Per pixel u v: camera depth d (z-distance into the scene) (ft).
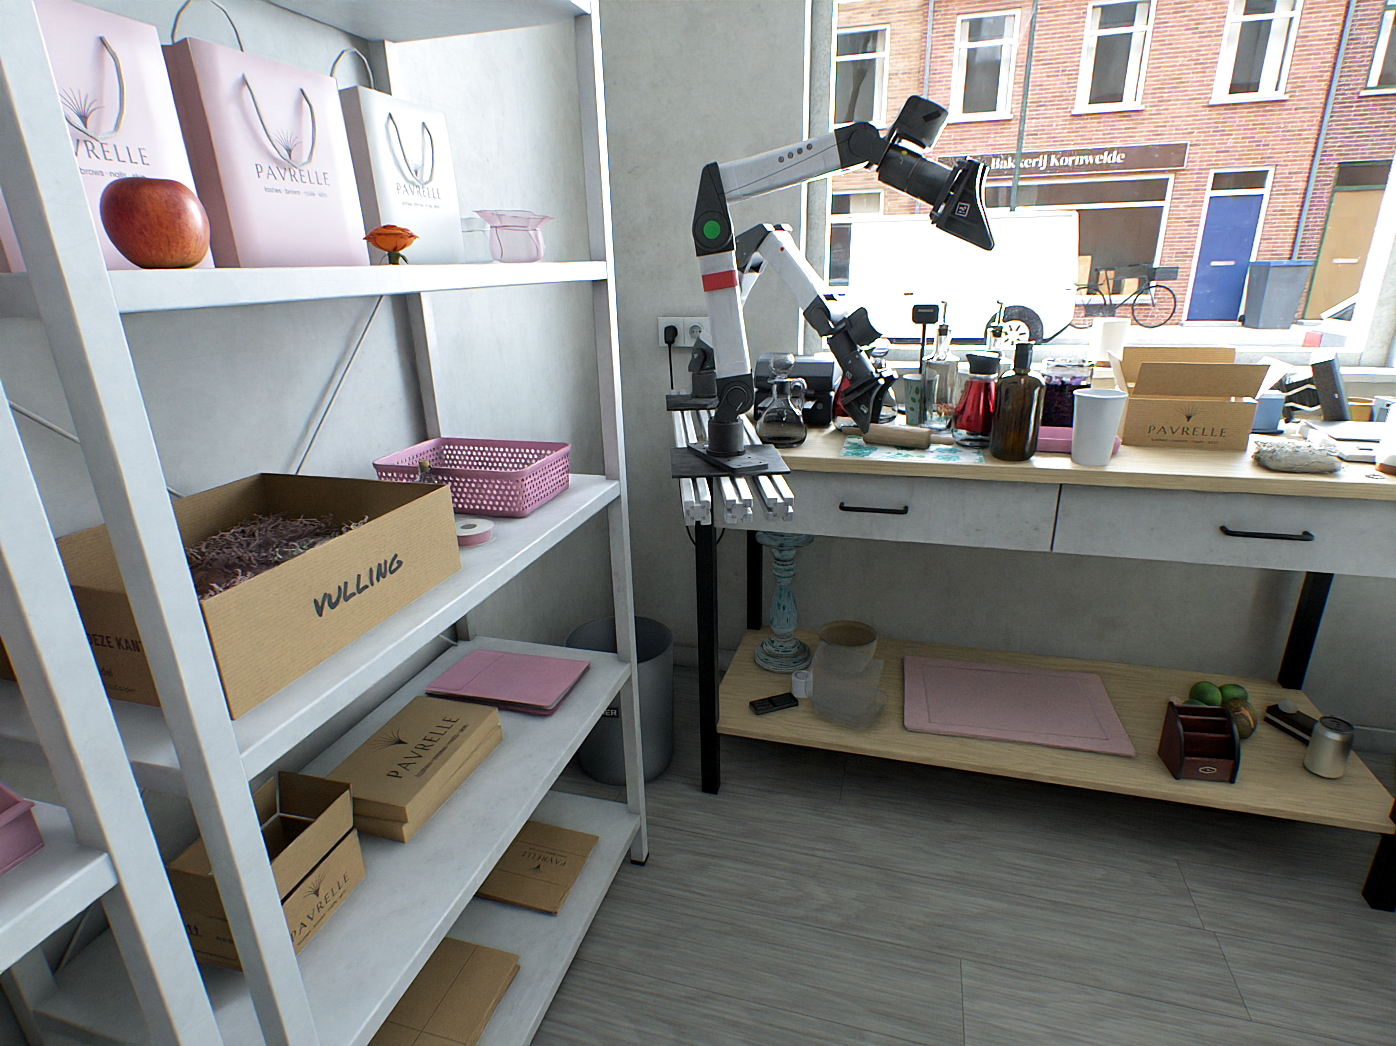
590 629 6.670
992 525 4.855
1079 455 4.587
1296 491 4.223
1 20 1.389
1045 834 5.707
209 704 1.915
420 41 4.509
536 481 3.944
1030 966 4.654
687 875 5.409
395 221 3.116
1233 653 6.613
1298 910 4.999
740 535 7.564
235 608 2.160
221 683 2.145
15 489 1.465
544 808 5.442
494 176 5.372
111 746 1.682
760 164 3.741
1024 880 5.293
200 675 1.884
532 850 4.992
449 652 5.113
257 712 2.225
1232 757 5.196
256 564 2.844
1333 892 5.132
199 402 3.291
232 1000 2.705
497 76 5.317
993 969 4.640
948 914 5.036
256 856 2.094
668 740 6.488
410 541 2.900
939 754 5.610
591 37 3.736
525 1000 4.023
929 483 4.878
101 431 1.630
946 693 6.333
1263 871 5.319
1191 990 4.478
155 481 1.736
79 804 1.665
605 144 3.961
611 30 6.348
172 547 1.788
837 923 4.989
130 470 1.678
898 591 7.292
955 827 5.799
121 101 2.021
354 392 4.192
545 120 6.011
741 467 4.024
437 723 3.969
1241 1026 4.264
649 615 8.183
